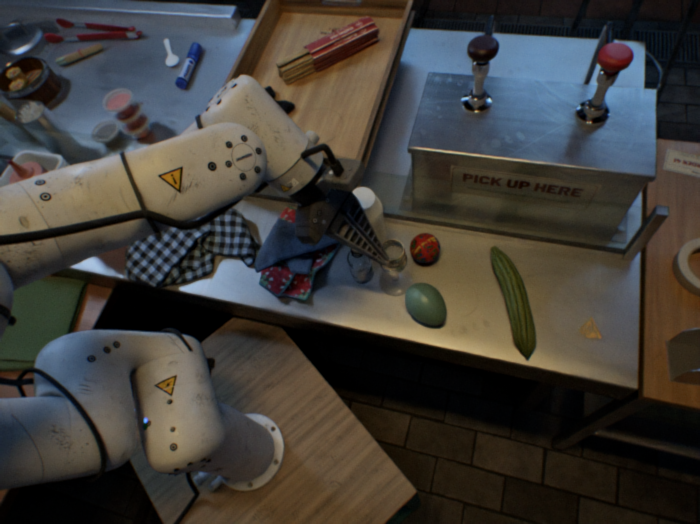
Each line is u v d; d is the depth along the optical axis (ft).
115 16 4.274
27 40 4.286
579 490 4.619
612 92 2.420
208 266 2.962
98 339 1.789
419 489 4.816
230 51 3.924
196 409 1.894
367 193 2.491
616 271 2.634
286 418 2.815
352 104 3.100
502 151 2.346
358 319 2.711
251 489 2.634
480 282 2.713
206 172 1.461
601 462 4.707
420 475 4.865
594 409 3.946
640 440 3.799
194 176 1.439
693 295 2.814
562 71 3.343
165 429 1.827
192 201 1.452
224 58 3.895
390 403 5.231
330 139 2.991
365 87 3.154
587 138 2.313
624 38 4.747
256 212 3.148
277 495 2.632
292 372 2.937
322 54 3.189
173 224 1.431
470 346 2.555
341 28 3.276
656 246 2.982
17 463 1.444
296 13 3.604
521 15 7.706
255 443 2.405
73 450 1.555
